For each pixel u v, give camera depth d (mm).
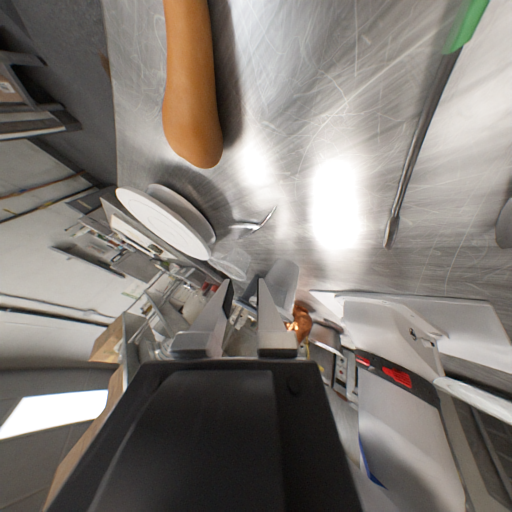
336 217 192
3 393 1973
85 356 2698
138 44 144
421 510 229
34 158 2323
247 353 3297
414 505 231
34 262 2307
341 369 1803
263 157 171
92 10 799
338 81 105
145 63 153
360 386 299
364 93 104
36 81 1396
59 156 2470
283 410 52
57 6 869
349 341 764
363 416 273
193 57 107
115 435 51
